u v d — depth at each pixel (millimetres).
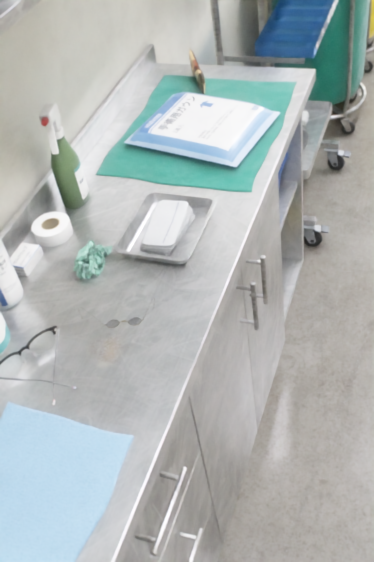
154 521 1106
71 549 918
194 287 1267
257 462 1916
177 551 1265
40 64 1441
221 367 1384
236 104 1647
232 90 1797
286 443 1948
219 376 1379
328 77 2860
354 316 2267
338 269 2440
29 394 1132
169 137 1584
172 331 1193
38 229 1412
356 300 2318
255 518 1796
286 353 2190
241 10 2774
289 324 2279
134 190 1523
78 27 1567
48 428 1070
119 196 1513
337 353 2162
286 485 1853
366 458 1880
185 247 1353
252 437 1813
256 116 1603
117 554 912
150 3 1924
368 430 1943
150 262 1336
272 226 1670
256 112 1610
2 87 1326
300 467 1887
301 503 1809
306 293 2374
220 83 1833
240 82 1822
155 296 1263
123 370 1143
